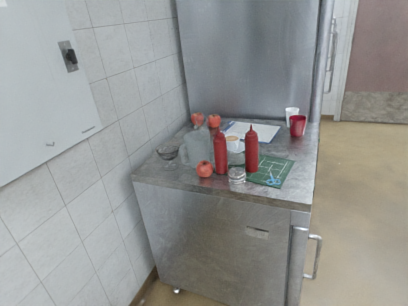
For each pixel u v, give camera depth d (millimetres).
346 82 3315
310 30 1291
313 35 1296
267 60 1438
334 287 1538
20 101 694
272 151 1229
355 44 3086
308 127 1421
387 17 2855
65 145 834
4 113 662
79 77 854
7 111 668
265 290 1203
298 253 1018
